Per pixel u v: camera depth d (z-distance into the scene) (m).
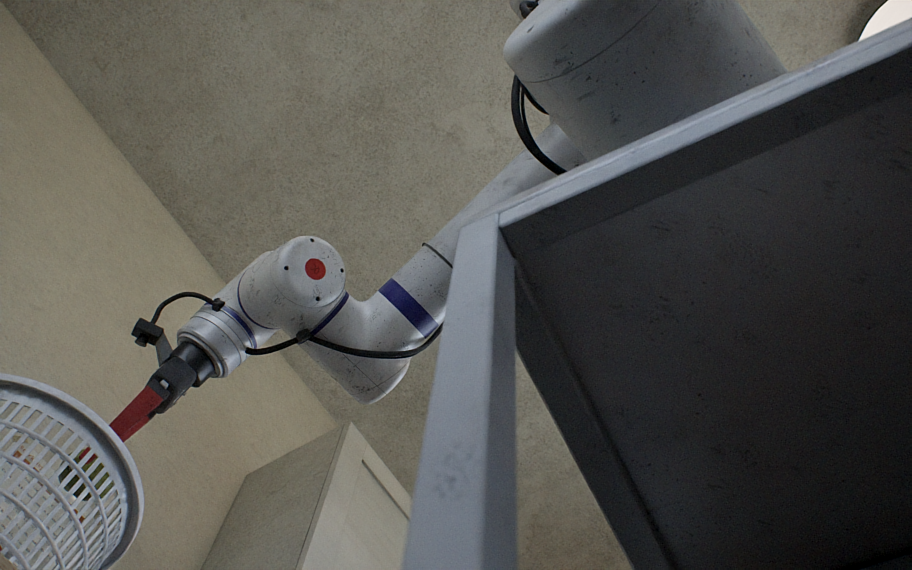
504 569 0.227
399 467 2.662
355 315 1.140
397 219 2.334
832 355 0.496
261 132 2.260
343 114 2.227
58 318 1.768
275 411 2.334
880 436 0.515
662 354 0.502
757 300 0.485
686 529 0.551
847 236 0.466
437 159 2.260
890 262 0.471
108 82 2.231
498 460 0.265
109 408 1.767
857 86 0.412
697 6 0.564
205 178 2.321
